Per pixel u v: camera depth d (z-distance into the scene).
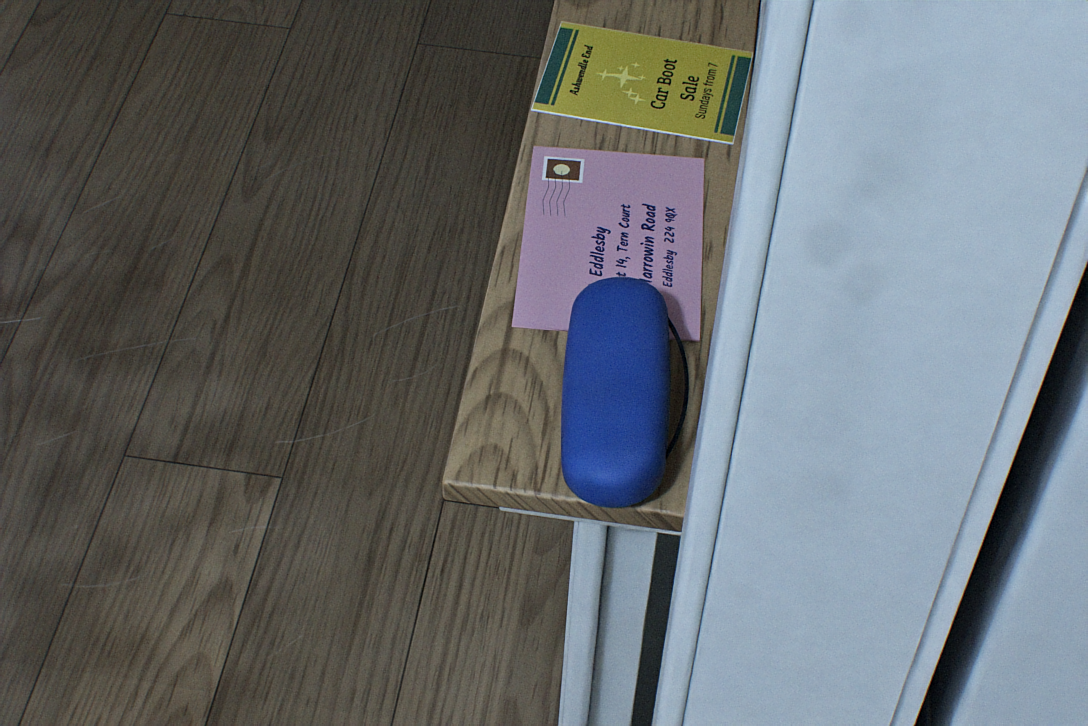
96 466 2.062
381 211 2.360
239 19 2.622
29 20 2.606
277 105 2.496
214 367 2.169
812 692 0.863
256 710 1.855
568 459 0.977
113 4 2.637
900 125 0.595
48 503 2.025
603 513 0.999
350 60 2.567
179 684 1.873
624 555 1.146
